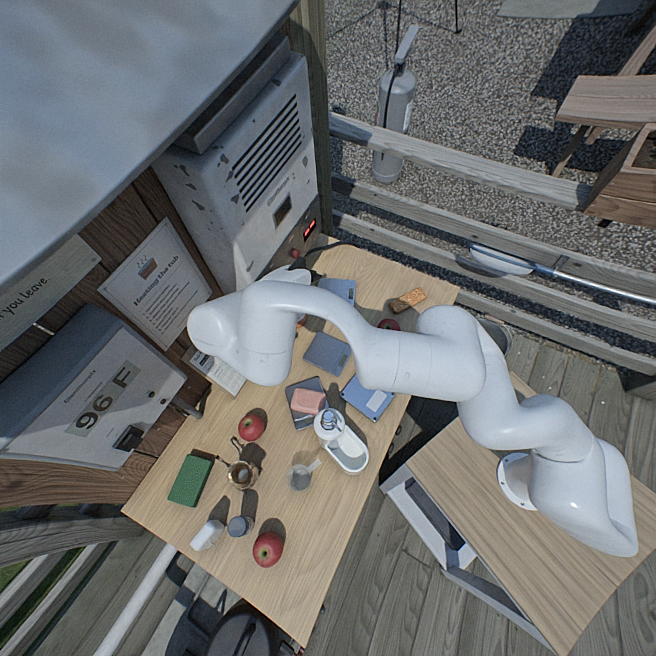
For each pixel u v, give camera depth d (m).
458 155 1.365
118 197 0.595
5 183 0.335
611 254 2.283
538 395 0.600
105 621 1.614
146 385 0.720
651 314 2.103
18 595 1.294
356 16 3.501
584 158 2.628
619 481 0.668
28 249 0.319
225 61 0.424
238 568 0.908
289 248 0.902
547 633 0.842
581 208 1.249
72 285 0.585
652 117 2.095
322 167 1.479
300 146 0.764
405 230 2.436
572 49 3.090
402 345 0.483
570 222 2.402
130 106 0.383
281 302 0.446
